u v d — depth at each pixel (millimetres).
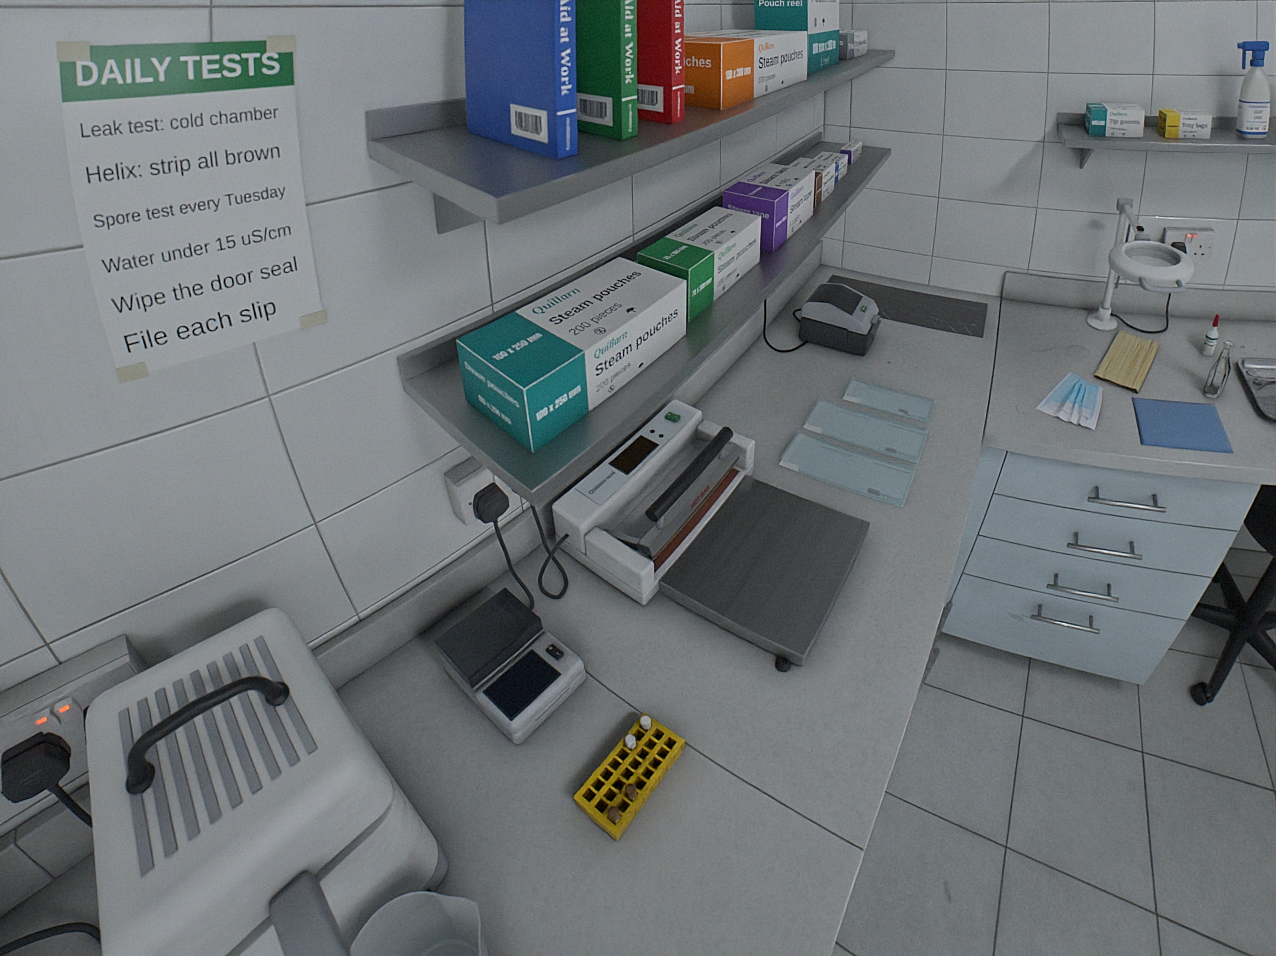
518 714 297
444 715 301
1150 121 1072
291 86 431
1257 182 881
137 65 317
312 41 454
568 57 470
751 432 891
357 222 480
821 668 382
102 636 162
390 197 514
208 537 277
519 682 339
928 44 1467
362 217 485
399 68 533
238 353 357
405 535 452
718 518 644
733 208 904
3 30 229
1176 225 1011
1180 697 398
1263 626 418
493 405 436
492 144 501
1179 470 539
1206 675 413
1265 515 498
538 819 199
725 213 845
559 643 402
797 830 188
